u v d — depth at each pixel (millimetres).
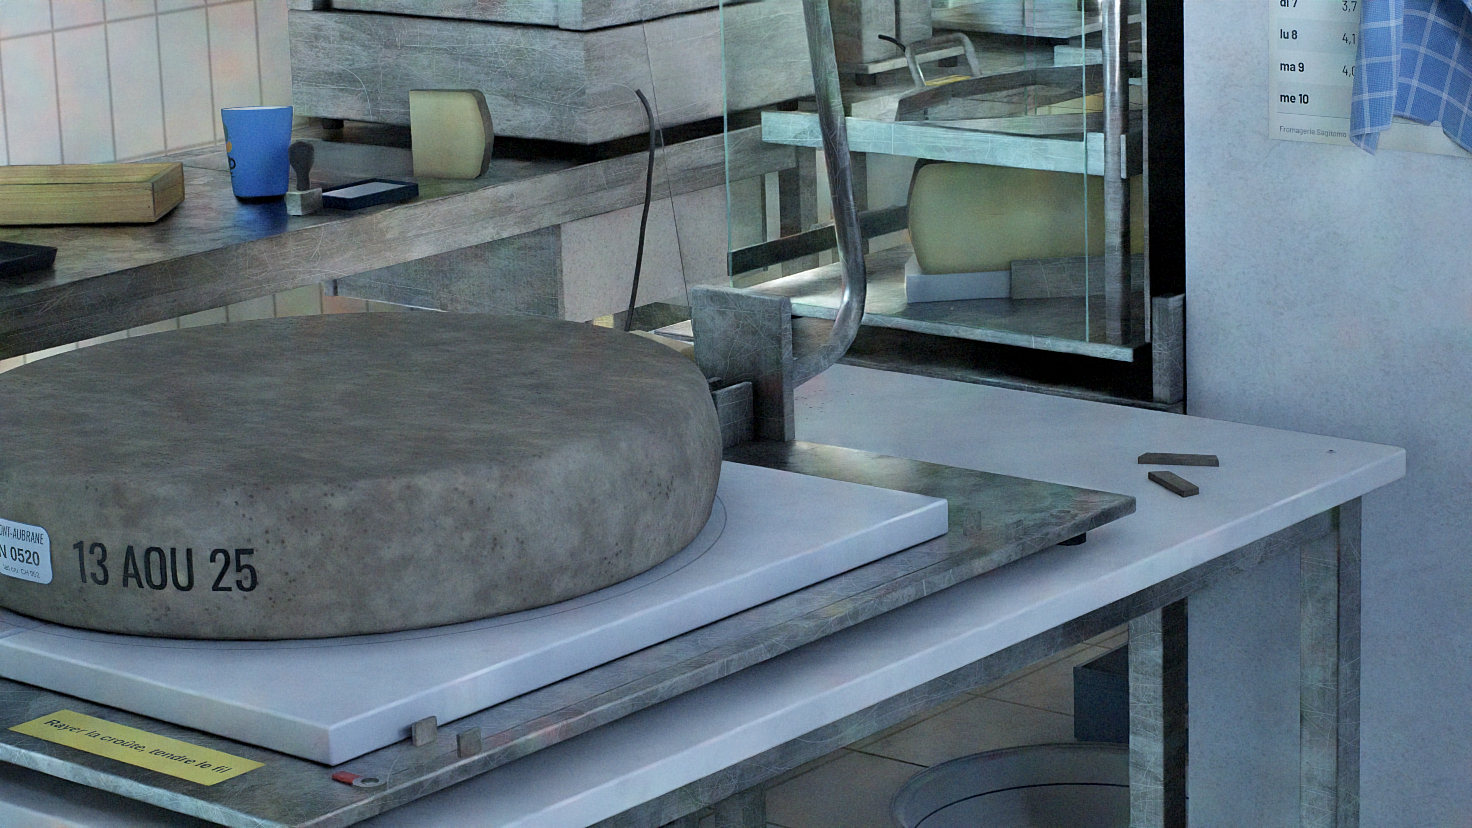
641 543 2599
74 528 2506
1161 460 3125
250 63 6714
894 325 3593
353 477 2484
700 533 2732
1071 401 3361
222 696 2384
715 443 2714
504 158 4796
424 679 2405
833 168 3190
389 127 5087
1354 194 3189
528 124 4803
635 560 2602
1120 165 3389
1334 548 3140
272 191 4547
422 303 5002
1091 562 2840
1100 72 3920
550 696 2451
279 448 2571
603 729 2486
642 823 2466
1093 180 3636
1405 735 3268
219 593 2479
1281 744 3358
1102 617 2872
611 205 4832
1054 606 2755
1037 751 4073
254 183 4539
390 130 5061
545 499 2525
